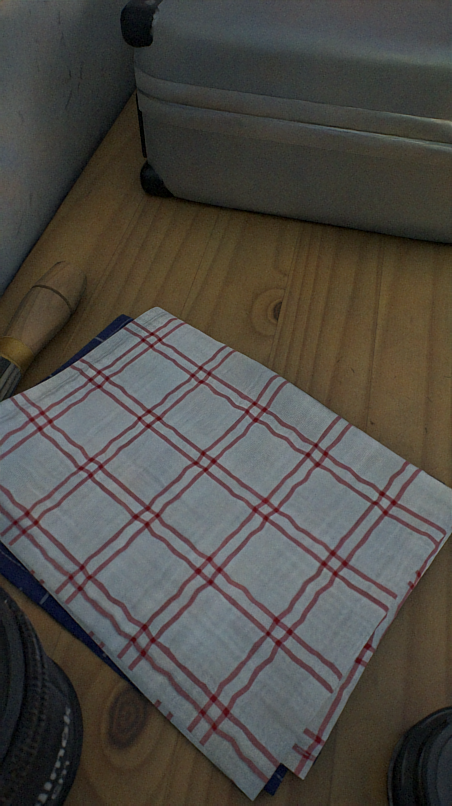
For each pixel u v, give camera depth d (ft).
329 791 0.833
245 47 1.277
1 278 1.449
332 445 1.123
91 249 1.531
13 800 0.619
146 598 0.964
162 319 1.343
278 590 0.972
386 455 1.107
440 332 1.361
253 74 1.313
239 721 0.859
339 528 1.039
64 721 0.727
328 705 0.866
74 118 1.677
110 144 1.830
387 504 1.064
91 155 1.830
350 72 1.258
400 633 0.961
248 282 1.459
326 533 1.033
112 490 1.082
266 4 1.316
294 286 1.451
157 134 1.507
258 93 1.343
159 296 1.428
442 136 1.302
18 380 1.221
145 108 1.475
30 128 1.459
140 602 0.960
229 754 0.841
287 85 1.312
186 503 1.067
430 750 0.719
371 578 0.976
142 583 0.979
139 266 1.493
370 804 0.824
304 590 0.972
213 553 1.010
